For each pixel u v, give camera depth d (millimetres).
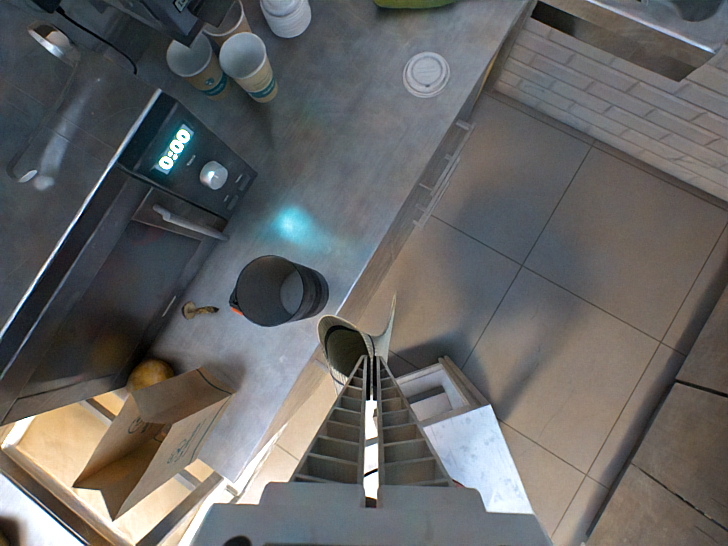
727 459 998
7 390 467
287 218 733
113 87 477
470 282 1552
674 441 1174
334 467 115
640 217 1506
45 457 1012
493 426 796
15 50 501
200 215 634
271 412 691
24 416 517
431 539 74
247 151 760
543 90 1473
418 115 728
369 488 809
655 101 1235
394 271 1593
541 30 1230
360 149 733
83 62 487
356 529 77
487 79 1562
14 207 472
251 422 693
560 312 1497
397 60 747
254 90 714
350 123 742
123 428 559
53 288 454
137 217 507
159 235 580
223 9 580
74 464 1000
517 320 1512
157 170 494
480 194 1591
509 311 1520
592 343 1470
